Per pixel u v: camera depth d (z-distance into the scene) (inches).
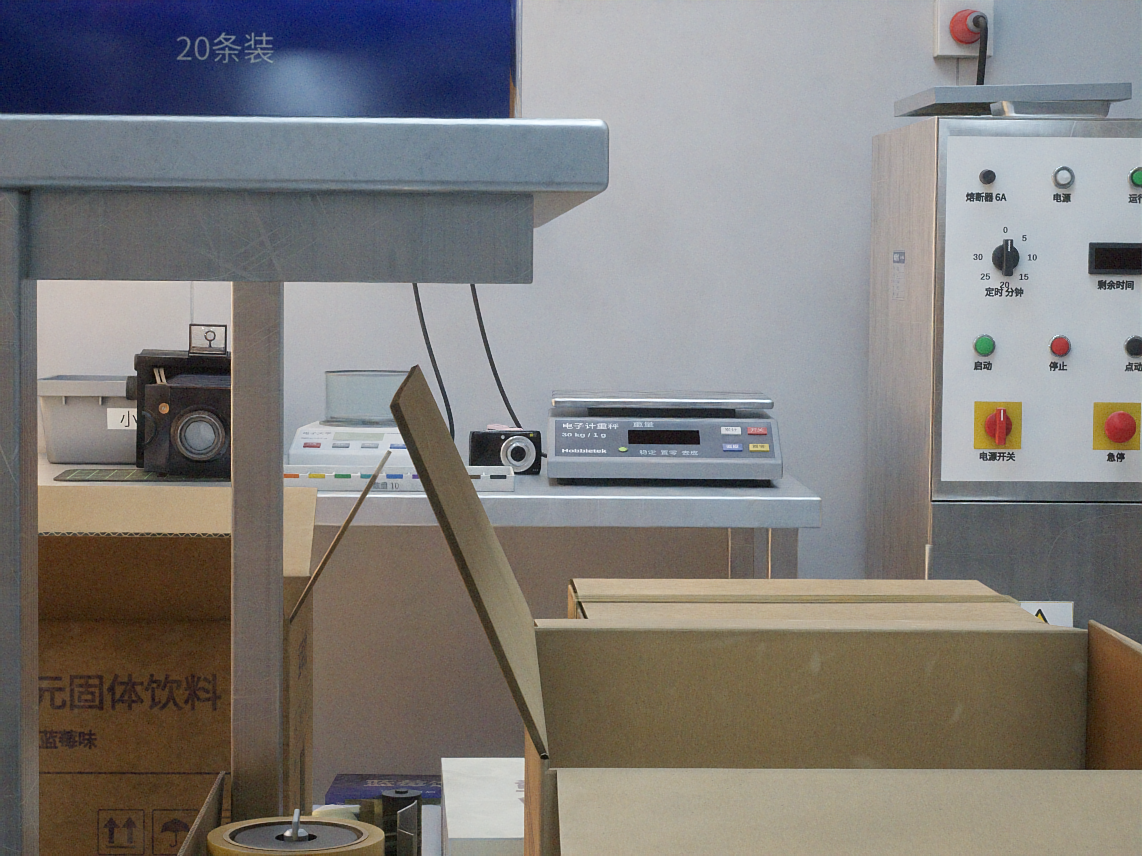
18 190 28.85
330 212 29.38
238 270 29.40
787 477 145.91
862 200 161.34
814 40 160.63
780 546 135.22
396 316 160.98
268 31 28.99
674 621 51.00
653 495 134.21
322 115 29.05
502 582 42.24
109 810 76.79
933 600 81.67
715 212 161.13
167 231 29.35
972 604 80.72
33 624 29.86
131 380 145.28
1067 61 161.15
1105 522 132.71
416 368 45.44
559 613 162.43
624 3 160.16
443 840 61.61
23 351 29.10
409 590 162.08
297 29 28.99
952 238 132.04
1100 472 133.00
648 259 161.19
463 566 34.66
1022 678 48.22
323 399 161.18
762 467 138.83
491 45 29.01
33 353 29.73
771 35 160.54
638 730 48.08
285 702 76.75
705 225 161.16
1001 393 132.61
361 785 150.12
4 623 29.06
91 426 150.02
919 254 136.31
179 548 72.83
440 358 161.22
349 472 140.31
